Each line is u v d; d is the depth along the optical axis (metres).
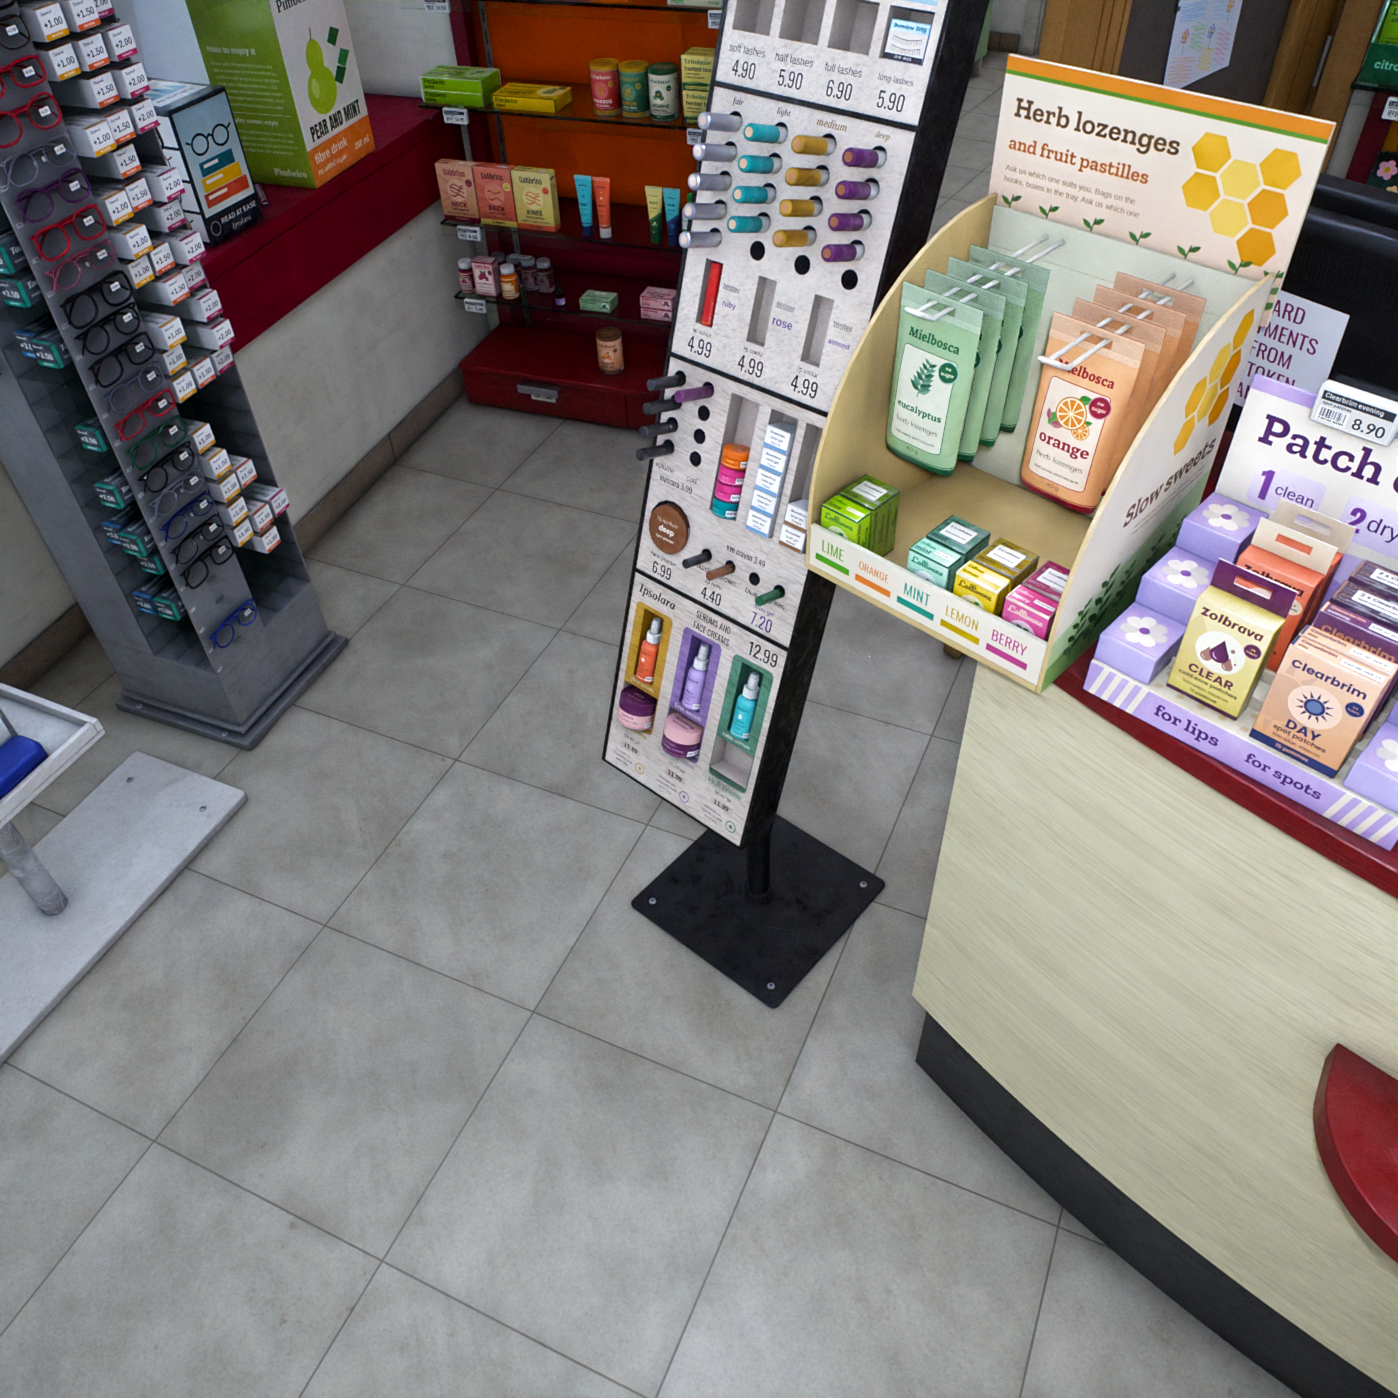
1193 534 1.018
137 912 2.109
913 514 1.236
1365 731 0.928
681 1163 1.748
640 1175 1.737
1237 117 0.912
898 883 2.108
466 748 2.397
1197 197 0.968
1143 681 0.995
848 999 1.940
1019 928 1.389
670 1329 1.581
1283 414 0.963
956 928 1.515
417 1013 1.952
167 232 1.933
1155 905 1.170
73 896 2.130
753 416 1.390
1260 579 0.895
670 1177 1.733
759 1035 1.898
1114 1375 1.517
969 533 1.083
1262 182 0.925
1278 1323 1.428
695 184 1.245
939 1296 1.597
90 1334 1.601
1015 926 1.394
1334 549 0.917
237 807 2.291
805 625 1.425
